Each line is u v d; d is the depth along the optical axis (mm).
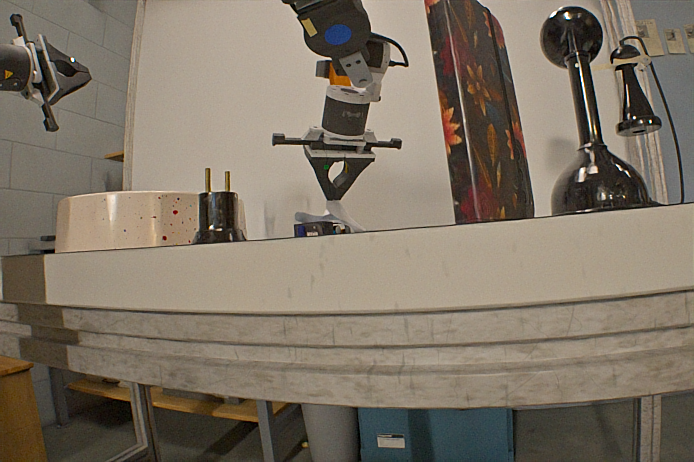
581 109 447
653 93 1523
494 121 224
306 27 330
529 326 145
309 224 513
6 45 320
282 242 157
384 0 923
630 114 420
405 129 888
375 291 148
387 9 920
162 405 1297
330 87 454
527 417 1462
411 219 870
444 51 206
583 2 822
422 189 870
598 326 139
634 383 134
